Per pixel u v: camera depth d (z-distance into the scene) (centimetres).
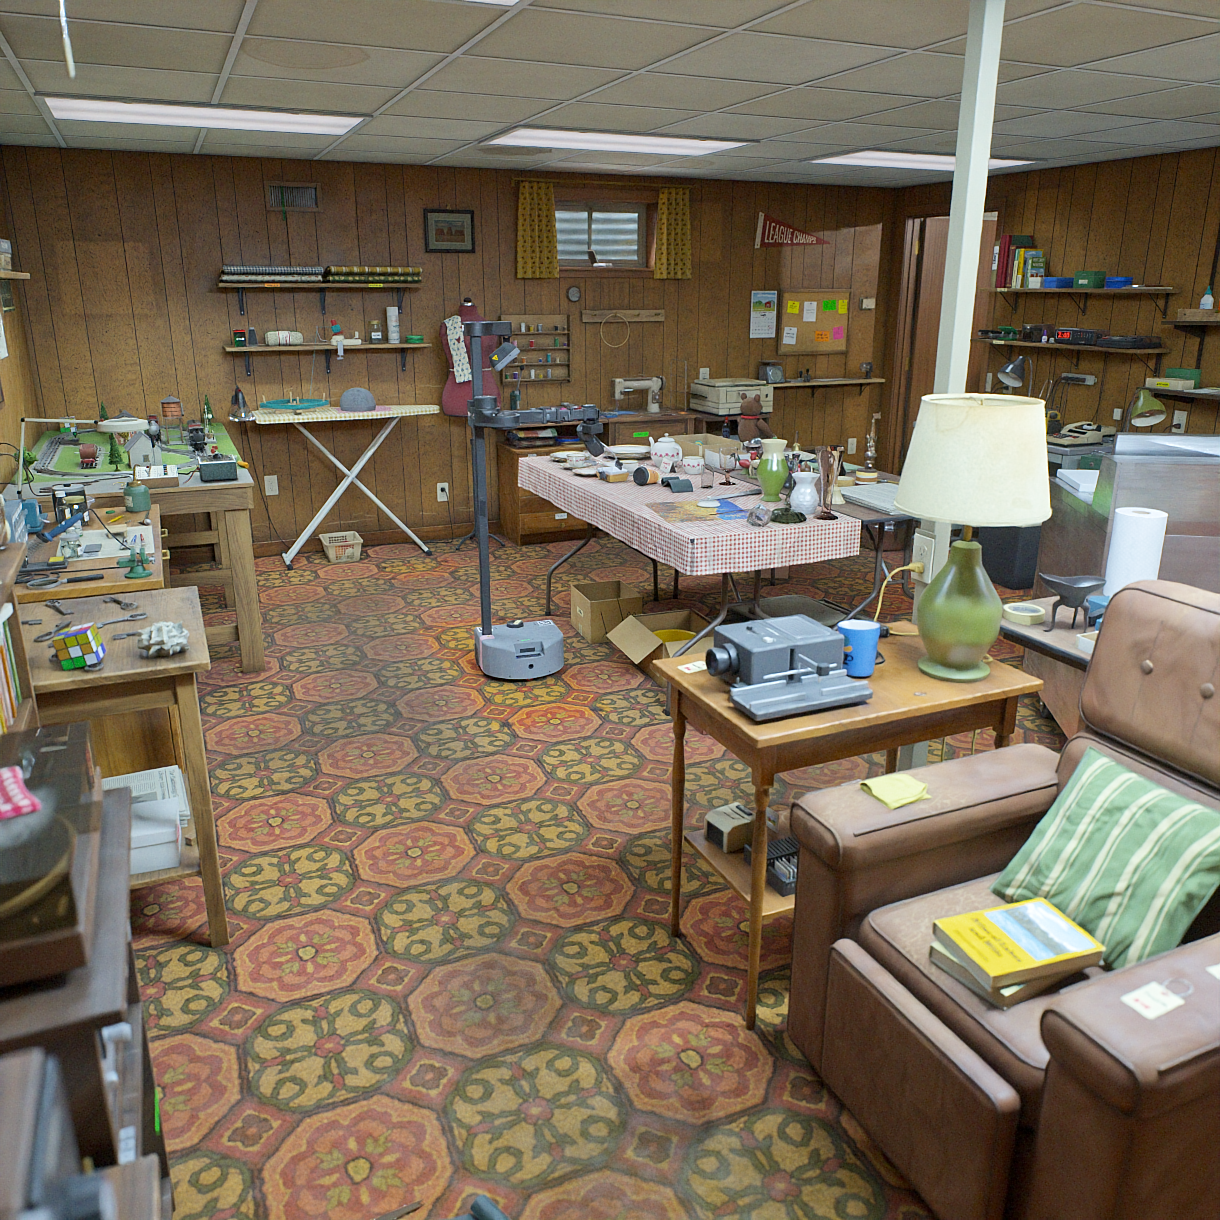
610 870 278.8
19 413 462.0
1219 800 171.0
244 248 552.5
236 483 395.4
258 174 545.4
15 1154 58.6
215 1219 174.5
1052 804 198.5
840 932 186.5
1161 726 179.7
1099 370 574.0
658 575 562.4
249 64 316.6
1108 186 554.4
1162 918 162.4
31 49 296.9
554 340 636.5
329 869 279.0
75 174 512.1
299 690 402.1
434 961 241.1
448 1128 193.4
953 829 188.8
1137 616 185.7
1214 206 501.3
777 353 704.3
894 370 732.8
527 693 399.5
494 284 613.0
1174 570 302.5
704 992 230.7
